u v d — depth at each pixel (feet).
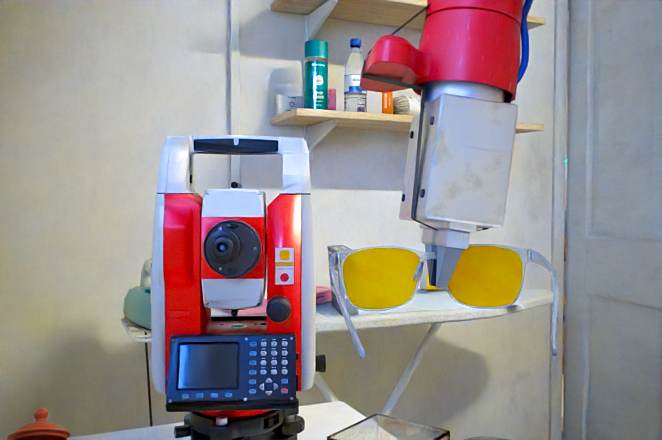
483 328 7.059
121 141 5.462
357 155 6.372
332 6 5.581
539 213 7.330
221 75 5.794
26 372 5.217
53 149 5.249
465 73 1.432
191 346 2.072
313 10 5.905
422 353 5.783
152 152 5.569
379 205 6.488
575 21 7.293
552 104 7.360
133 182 5.512
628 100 6.525
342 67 6.277
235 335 2.092
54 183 5.260
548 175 7.367
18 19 5.117
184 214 2.094
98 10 5.357
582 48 7.180
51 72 5.226
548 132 7.349
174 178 2.143
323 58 5.676
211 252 2.026
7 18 5.086
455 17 1.455
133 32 5.476
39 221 5.223
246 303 2.104
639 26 6.376
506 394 7.215
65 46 5.263
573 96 7.333
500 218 1.396
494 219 1.395
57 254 5.285
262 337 2.096
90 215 5.379
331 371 6.326
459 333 6.931
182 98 5.659
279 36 6.006
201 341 2.074
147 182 5.559
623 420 6.614
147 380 5.312
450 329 6.883
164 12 5.575
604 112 6.863
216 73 5.775
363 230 6.423
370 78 1.535
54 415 5.312
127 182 5.492
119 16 5.426
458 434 6.965
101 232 5.419
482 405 7.084
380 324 4.839
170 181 2.140
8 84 5.102
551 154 7.376
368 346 6.485
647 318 6.303
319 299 5.269
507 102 1.528
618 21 6.655
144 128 5.536
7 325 5.150
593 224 7.069
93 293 5.407
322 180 6.226
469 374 7.001
